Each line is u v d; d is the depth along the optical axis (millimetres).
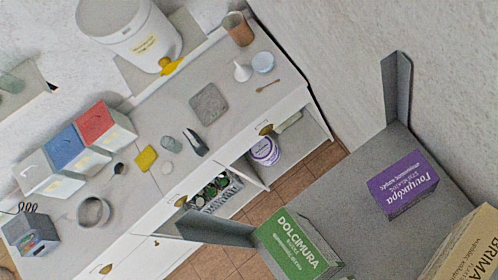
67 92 1272
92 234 1454
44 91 1055
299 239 547
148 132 1549
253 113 1557
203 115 1541
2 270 1512
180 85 1594
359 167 738
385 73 543
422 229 714
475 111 453
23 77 1065
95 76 1307
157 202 1482
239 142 1629
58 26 1073
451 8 331
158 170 1511
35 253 1368
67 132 1348
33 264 1427
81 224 1388
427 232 713
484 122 453
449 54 403
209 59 1619
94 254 1436
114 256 1554
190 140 1473
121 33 1008
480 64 363
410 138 750
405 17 424
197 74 1604
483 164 556
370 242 710
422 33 420
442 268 430
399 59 518
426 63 474
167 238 1832
